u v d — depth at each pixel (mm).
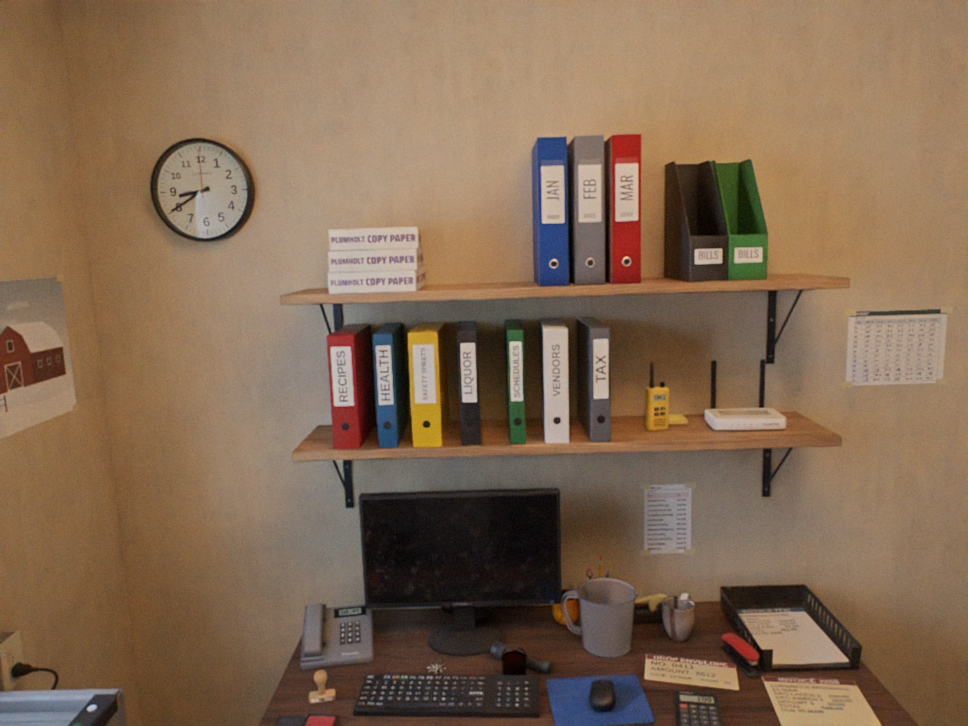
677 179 1897
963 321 2093
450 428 2065
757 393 2132
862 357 2111
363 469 2180
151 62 2002
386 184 2048
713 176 1896
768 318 2092
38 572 1819
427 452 1870
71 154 2016
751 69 1990
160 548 2226
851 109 2004
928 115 2005
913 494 2176
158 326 2117
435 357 1843
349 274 1800
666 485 2177
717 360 2118
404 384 2082
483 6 1971
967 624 2241
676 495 2182
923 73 1988
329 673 1907
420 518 1979
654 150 2026
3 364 1709
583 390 1992
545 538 1985
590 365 1849
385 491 2190
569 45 1985
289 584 2240
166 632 2269
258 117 2022
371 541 1991
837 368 2118
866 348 2107
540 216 1800
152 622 2264
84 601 2016
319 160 2039
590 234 1806
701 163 1990
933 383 2123
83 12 1983
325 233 2071
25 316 1794
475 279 2087
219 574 2237
